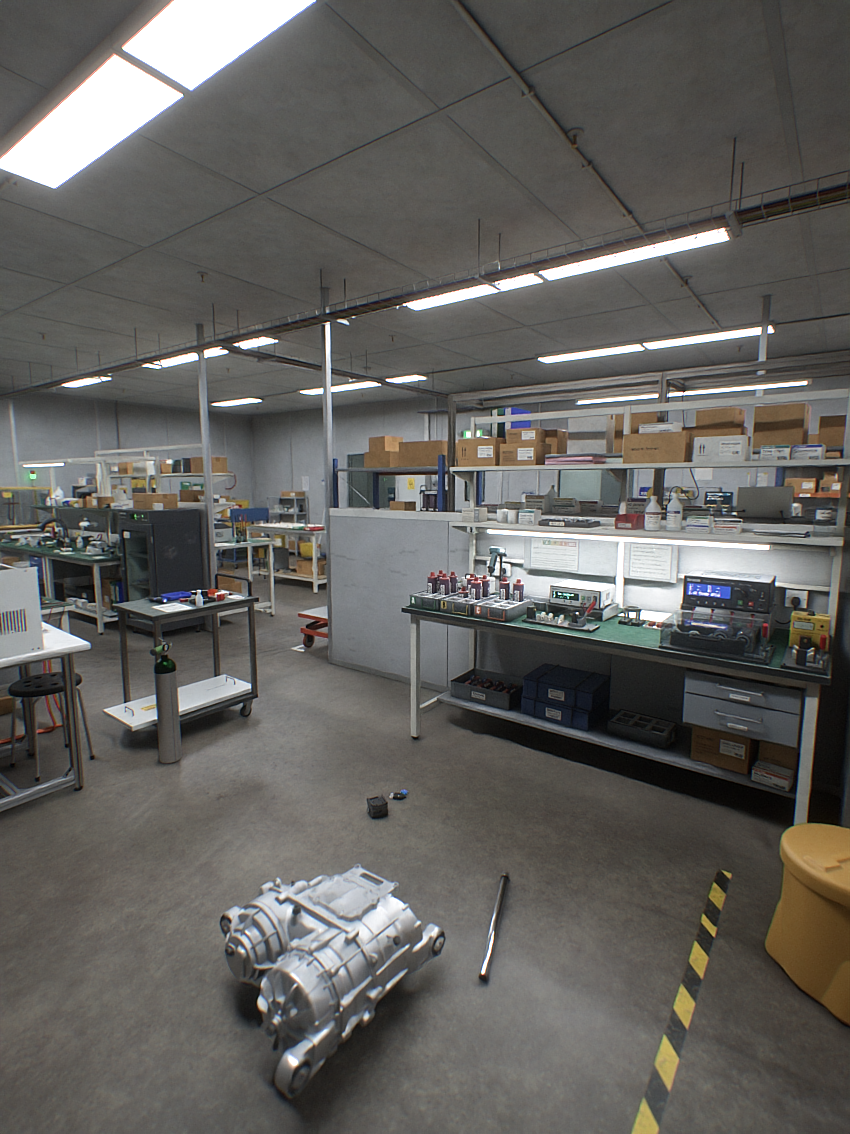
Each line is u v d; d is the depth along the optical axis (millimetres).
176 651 5103
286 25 1817
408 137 2483
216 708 3468
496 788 2813
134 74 2039
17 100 2245
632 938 1885
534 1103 1383
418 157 2635
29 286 4365
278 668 4636
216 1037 1547
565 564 3394
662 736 2809
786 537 2545
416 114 2328
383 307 3910
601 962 1791
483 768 3010
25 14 1833
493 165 2696
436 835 2437
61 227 3358
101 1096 1398
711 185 2880
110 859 2279
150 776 2925
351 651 4622
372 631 4460
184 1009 1630
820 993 1638
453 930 1919
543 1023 1588
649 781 2880
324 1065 1473
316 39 1935
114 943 1863
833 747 2737
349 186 2892
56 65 2057
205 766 3029
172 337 5886
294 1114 1359
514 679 3563
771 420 2888
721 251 3697
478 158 2642
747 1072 1456
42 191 2944
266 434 12473
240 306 4854
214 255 3769
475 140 2504
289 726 3529
